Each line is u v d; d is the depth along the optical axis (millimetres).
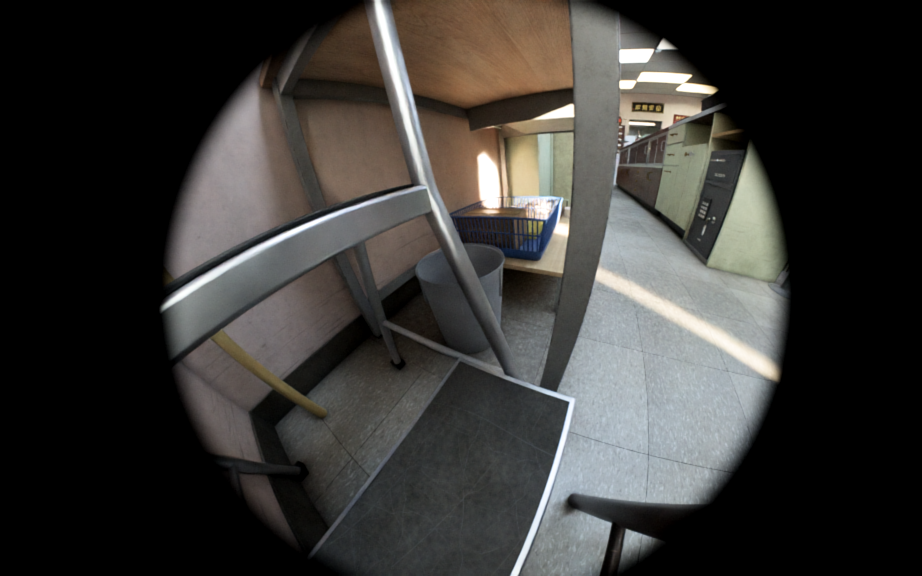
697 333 472
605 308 656
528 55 349
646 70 2304
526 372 503
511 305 745
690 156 877
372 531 111
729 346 394
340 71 286
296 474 270
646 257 935
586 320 624
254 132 246
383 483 151
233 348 246
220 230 249
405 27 211
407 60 323
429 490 147
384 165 588
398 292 782
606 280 800
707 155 708
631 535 171
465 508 132
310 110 329
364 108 450
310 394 484
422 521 123
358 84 367
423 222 832
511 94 640
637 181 2234
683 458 238
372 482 151
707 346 423
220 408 234
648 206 1925
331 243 94
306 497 247
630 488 234
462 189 1025
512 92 619
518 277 906
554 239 819
